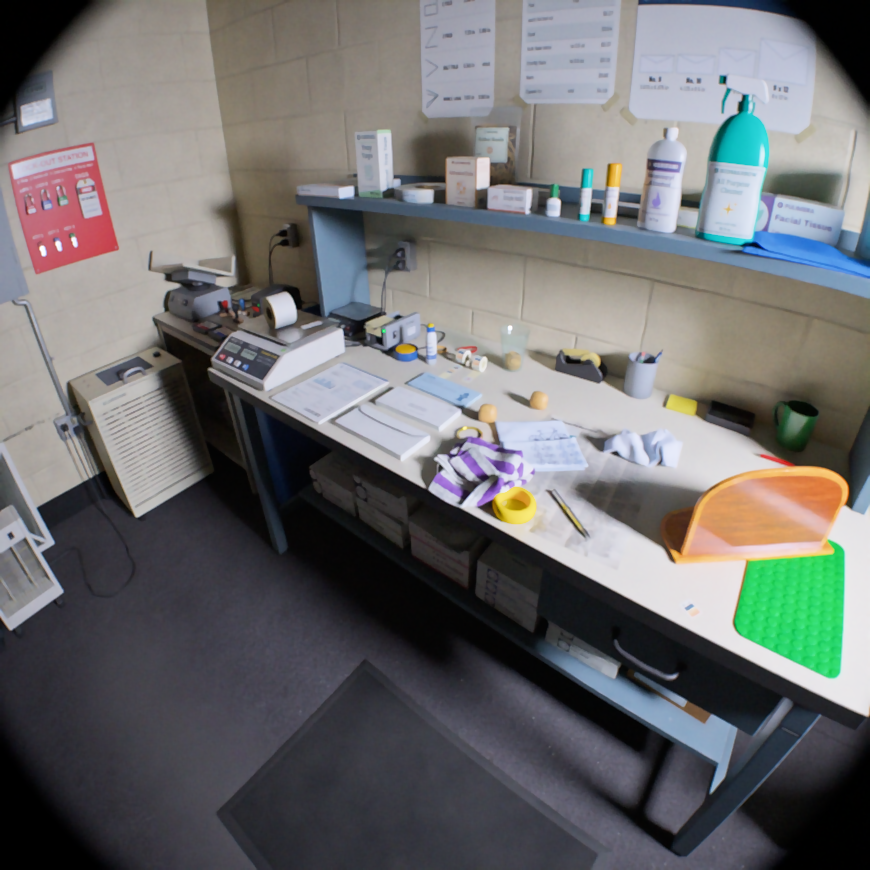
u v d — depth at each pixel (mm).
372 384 1379
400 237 1739
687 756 1241
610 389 1343
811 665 625
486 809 1159
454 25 1270
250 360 1410
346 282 1832
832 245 828
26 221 1622
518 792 1192
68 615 1649
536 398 1231
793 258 786
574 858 1050
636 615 760
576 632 917
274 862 1047
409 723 1357
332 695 1436
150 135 1916
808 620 689
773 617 701
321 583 1806
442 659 1539
